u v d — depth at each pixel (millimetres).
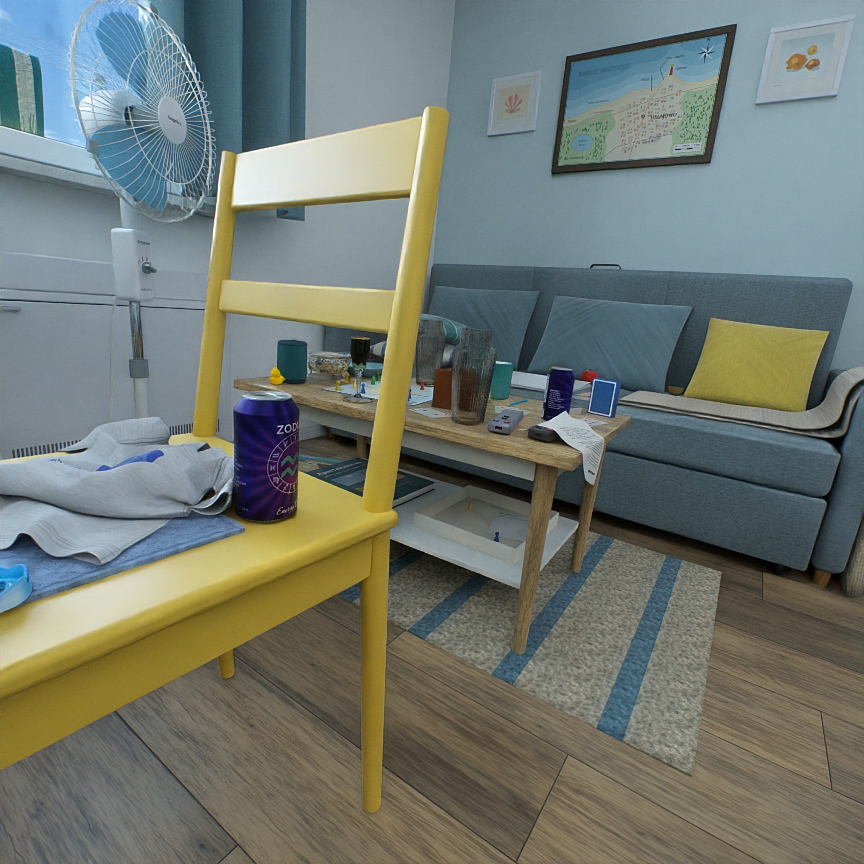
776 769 762
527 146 2488
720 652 1040
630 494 1573
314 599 464
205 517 452
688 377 2066
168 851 575
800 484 1306
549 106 2395
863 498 1260
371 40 2169
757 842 646
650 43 2092
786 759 782
